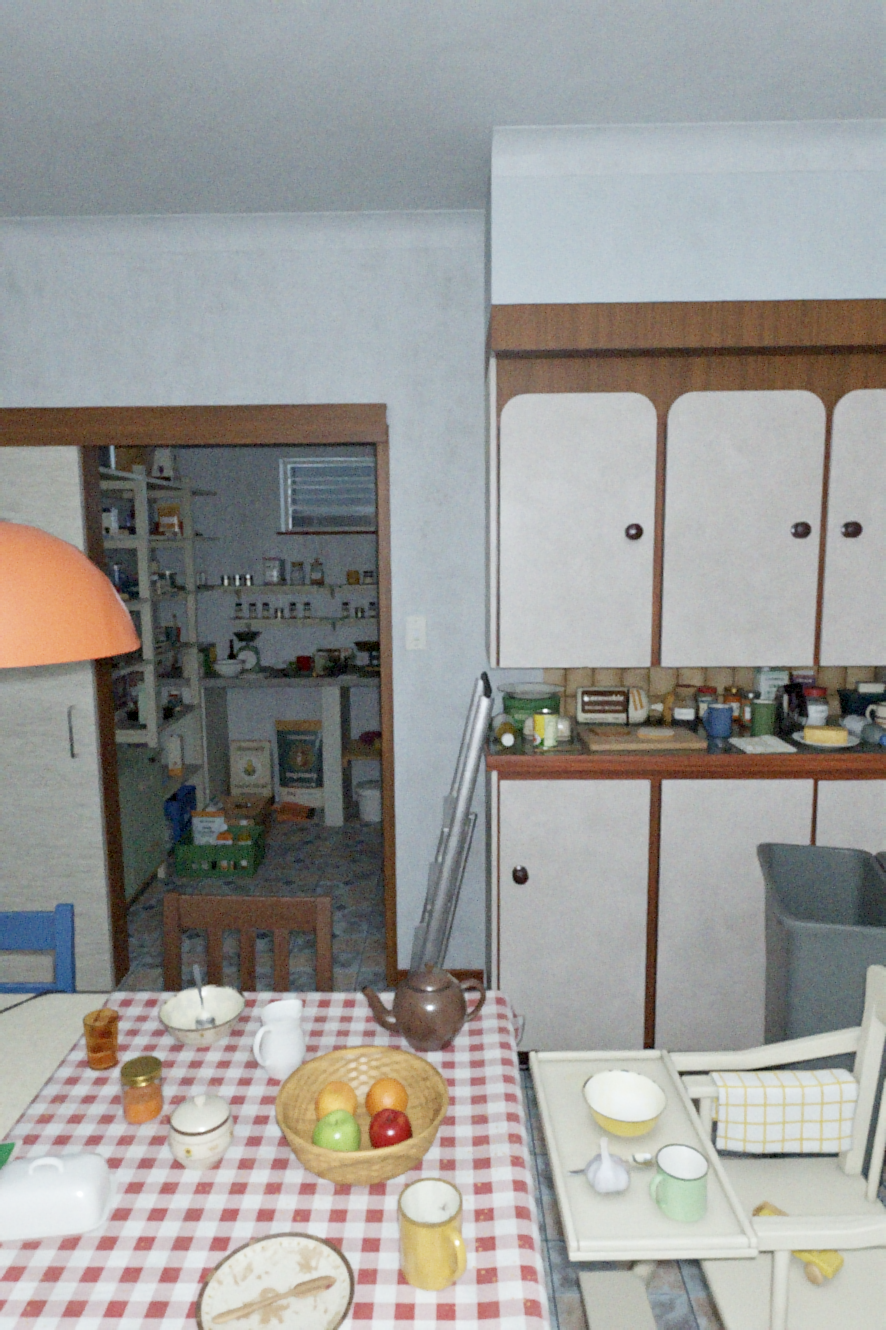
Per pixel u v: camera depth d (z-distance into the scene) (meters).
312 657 5.388
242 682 5.071
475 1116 1.398
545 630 2.627
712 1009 2.692
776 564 2.587
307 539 5.495
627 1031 2.708
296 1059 1.497
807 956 1.844
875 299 2.389
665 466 2.569
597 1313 1.502
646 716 2.993
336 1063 1.442
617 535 2.584
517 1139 1.337
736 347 2.415
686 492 2.563
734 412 2.528
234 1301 1.055
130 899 3.912
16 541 1.158
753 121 2.254
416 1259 1.068
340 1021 1.684
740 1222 1.156
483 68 1.991
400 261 2.943
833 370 2.524
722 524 2.573
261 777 5.547
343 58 1.944
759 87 2.085
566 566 2.599
